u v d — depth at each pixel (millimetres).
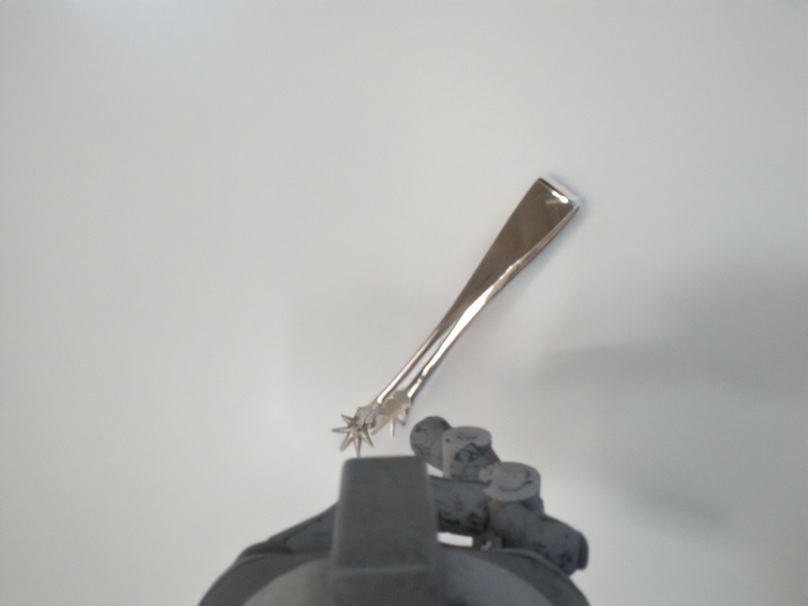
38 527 399
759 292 196
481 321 240
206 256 296
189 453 318
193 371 309
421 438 200
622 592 228
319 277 269
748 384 200
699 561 214
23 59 346
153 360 321
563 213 209
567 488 233
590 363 224
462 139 234
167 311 312
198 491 319
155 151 303
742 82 190
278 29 263
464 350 244
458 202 238
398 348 257
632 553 224
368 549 77
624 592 227
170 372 316
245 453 301
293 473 289
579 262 221
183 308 307
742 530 206
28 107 348
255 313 287
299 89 262
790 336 193
